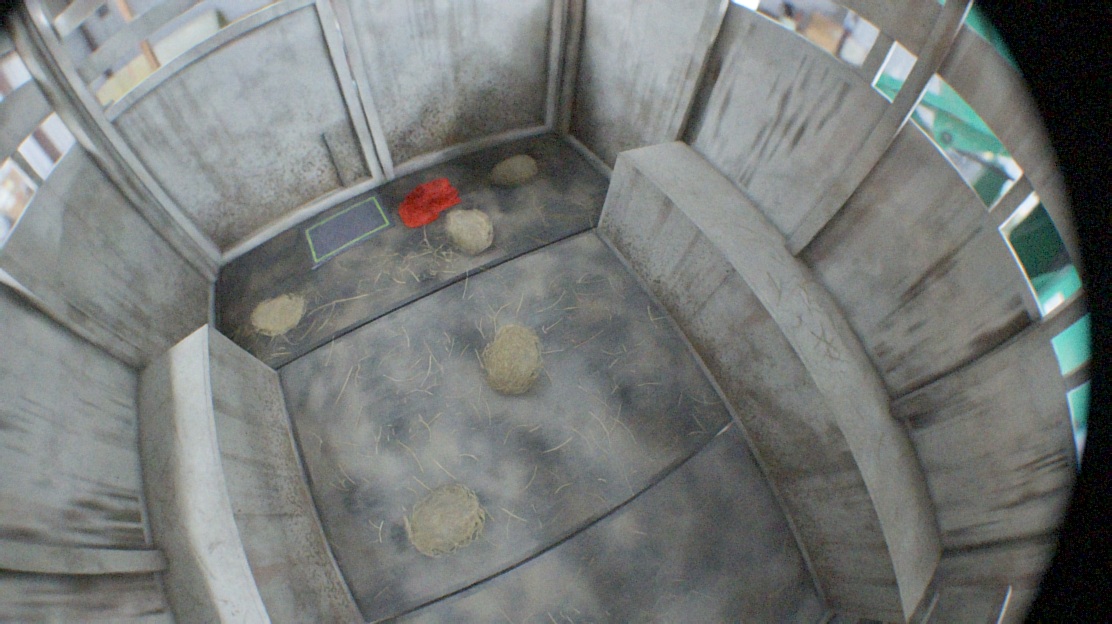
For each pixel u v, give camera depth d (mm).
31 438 249
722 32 603
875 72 292
